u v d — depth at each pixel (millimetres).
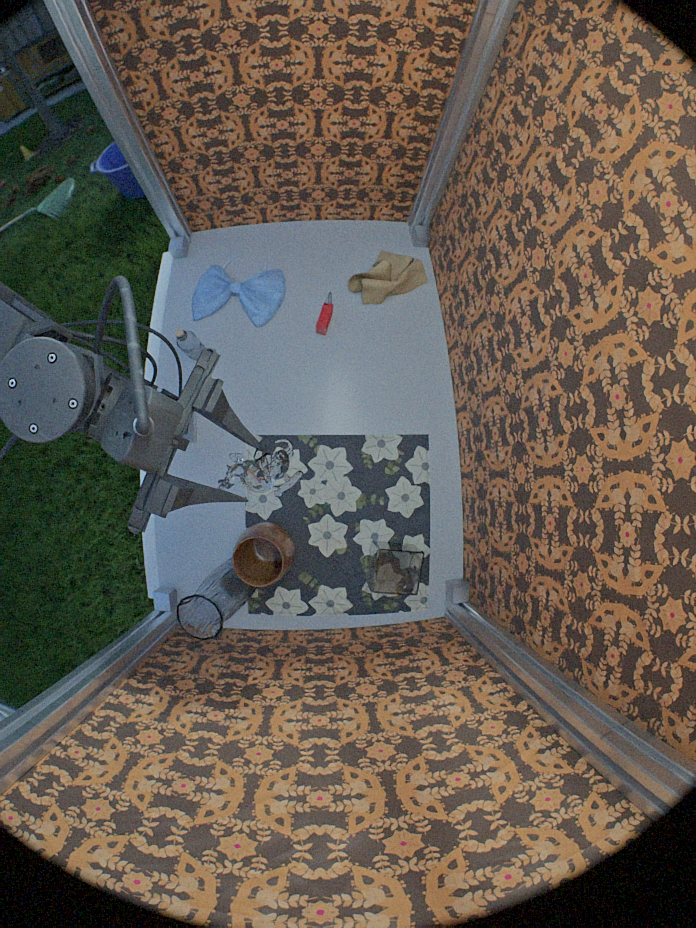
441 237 606
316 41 265
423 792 164
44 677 1088
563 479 312
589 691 202
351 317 656
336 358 642
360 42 266
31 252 1424
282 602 568
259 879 74
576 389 287
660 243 147
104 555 1235
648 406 191
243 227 692
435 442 620
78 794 110
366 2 195
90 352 192
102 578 1190
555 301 304
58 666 1060
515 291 382
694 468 143
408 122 420
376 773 199
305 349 644
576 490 288
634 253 178
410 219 674
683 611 128
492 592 459
